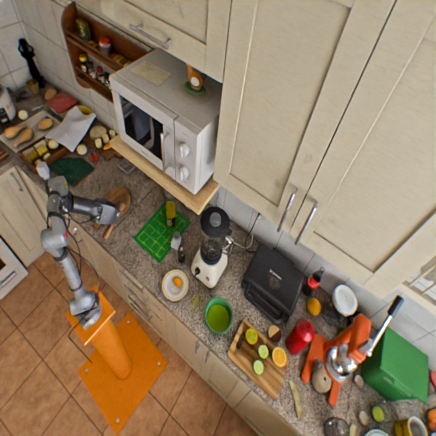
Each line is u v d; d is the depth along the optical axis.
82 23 1.441
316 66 0.608
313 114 0.662
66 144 1.765
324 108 0.638
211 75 0.786
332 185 0.734
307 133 0.698
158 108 0.930
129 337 2.038
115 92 1.028
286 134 0.747
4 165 1.660
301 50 0.609
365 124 0.602
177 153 0.993
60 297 2.147
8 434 1.656
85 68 1.614
